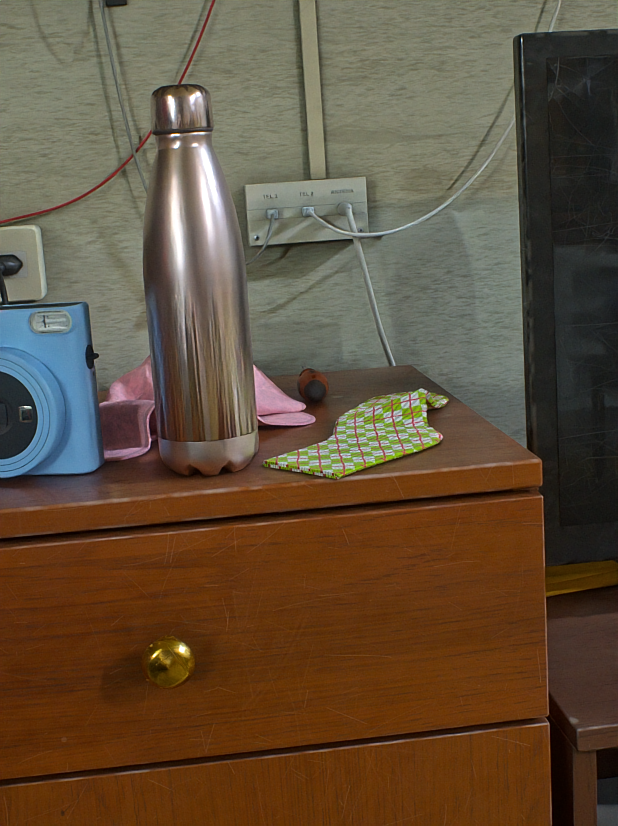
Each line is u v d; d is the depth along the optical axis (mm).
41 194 1194
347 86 1210
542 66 951
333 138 1217
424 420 926
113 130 1191
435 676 826
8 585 779
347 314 1252
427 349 1269
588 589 1130
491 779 845
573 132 963
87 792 812
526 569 819
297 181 1198
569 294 987
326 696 819
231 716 814
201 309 794
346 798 835
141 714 806
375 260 1245
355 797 836
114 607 790
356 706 823
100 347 1228
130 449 907
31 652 789
